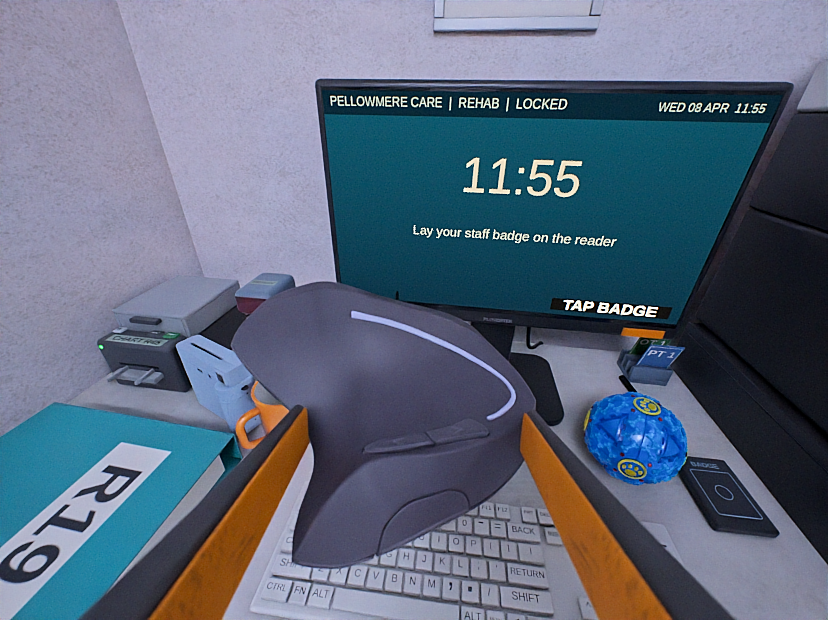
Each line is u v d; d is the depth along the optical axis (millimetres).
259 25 575
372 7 541
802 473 411
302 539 82
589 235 464
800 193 455
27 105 484
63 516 358
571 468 80
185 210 764
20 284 494
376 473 89
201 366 491
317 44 576
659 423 408
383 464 90
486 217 473
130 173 639
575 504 73
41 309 522
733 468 480
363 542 85
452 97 410
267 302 122
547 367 645
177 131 682
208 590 57
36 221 506
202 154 697
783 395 455
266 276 586
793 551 388
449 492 94
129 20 600
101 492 382
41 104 500
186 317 565
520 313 538
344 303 120
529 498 437
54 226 529
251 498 72
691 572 368
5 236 473
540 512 404
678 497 442
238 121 655
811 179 442
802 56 496
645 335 525
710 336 595
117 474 401
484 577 346
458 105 413
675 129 393
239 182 714
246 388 484
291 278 594
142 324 580
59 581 309
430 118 424
